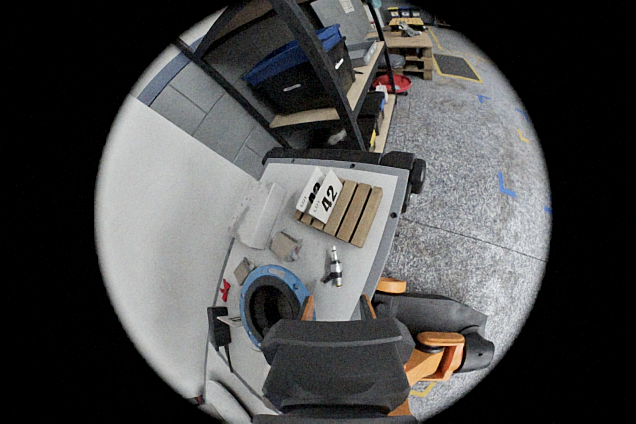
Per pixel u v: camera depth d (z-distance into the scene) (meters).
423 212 0.809
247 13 0.205
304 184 0.370
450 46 1.054
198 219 0.364
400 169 0.278
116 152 0.123
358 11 0.877
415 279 0.721
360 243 0.244
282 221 0.364
